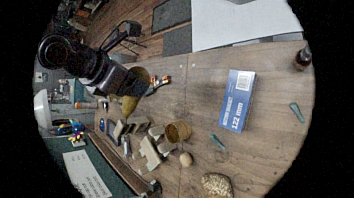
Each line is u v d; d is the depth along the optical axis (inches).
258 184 11.50
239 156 13.27
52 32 4.89
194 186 16.97
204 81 16.73
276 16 12.71
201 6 19.83
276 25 12.80
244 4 15.25
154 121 23.46
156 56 78.85
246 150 12.83
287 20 11.88
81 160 30.09
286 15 11.88
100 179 24.56
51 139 37.13
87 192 19.67
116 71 7.92
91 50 7.17
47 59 4.91
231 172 13.70
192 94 17.94
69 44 5.71
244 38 15.37
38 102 13.28
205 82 16.62
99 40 165.58
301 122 9.54
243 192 12.44
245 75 11.09
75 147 36.10
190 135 17.92
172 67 20.81
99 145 39.64
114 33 72.34
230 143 14.08
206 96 16.45
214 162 15.24
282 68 10.94
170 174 20.25
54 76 190.80
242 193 12.50
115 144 33.13
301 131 9.43
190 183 17.47
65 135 44.97
